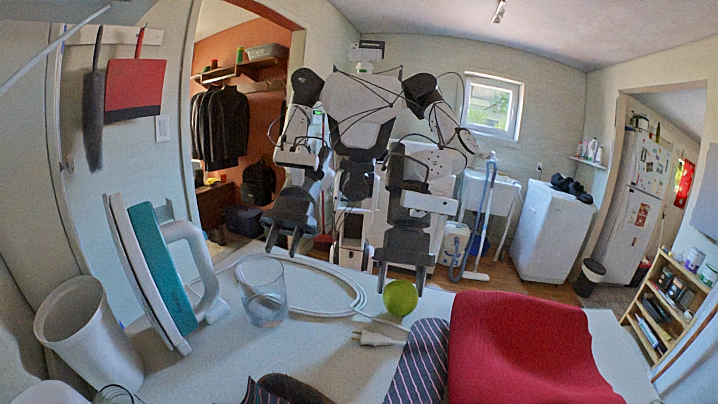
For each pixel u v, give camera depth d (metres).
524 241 1.895
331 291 0.457
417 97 0.699
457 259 2.011
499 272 2.012
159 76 0.546
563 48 1.349
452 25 1.759
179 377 0.206
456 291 1.757
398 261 0.404
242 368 0.260
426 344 0.332
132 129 0.555
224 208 2.397
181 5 0.527
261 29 1.803
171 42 0.579
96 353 0.103
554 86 1.812
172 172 0.786
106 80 0.351
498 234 2.559
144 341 0.233
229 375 0.242
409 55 2.266
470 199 2.087
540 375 0.224
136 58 0.419
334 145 0.819
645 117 0.980
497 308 0.344
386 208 1.771
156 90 0.562
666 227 1.407
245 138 2.112
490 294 0.375
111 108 0.411
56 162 0.126
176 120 0.745
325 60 1.791
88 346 0.095
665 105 0.852
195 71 2.222
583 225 1.446
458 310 0.366
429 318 0.395
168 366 0.214
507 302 0.348
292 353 0.305
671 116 0.903
